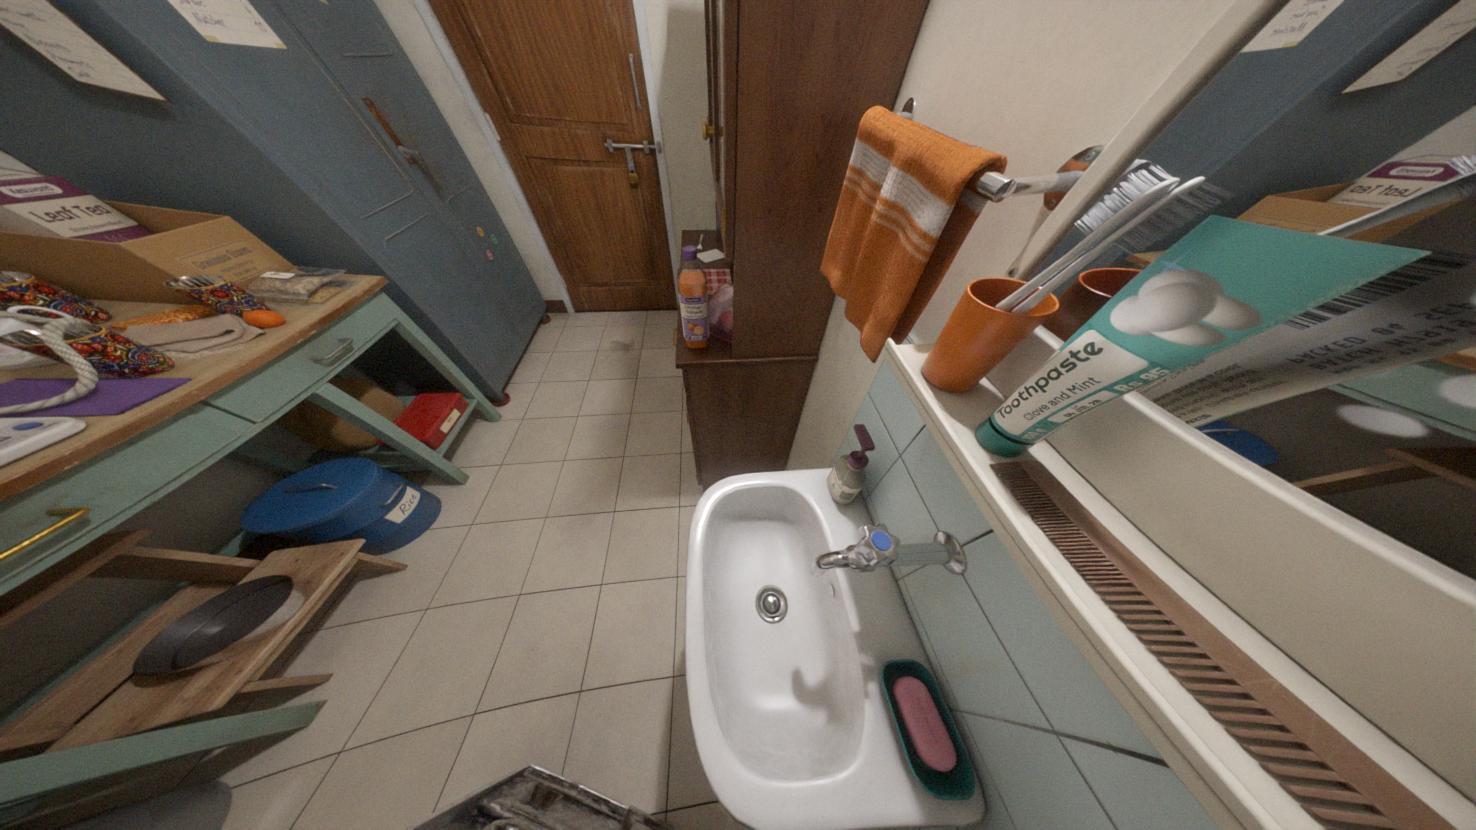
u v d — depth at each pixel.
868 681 0.476
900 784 0.422
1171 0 0.256
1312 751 0.183
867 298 0.478
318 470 1.232
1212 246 0.183
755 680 0.575
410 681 1.117
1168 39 0.254
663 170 1.875
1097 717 0.300
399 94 1.450
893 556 0.359
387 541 1.315
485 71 1.605
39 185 1.026
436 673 1.125
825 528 0.616
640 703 1.066
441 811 0.703
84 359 0.827
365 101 1.314
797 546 0.716
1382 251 0.154
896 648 0.501
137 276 1.003
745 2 0.443
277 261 1.163
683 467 1.630
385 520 1.268
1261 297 0.172
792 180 0.584
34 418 0.773
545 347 2.233
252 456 1.263
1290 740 0.184
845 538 0.604
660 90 1.653
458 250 1.603
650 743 1.015
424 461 1.376
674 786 0.968
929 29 0.462
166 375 0.882
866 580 0.559
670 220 2.072
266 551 1.348
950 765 0.413
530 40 1.548
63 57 0.937
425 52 1.566
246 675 0.967
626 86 1.653
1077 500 0.253
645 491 1.539
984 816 0.419
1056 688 0.325
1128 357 0.204
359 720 1.075
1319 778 0.178
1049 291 0.236
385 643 1.180
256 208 1.133
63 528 0.767
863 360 0.651
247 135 1.021
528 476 1.582
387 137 1.358
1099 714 0.298
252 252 1.121
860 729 0.456
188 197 1.122
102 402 0.821
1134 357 0.202
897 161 0.388
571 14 1.505
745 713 0.541
